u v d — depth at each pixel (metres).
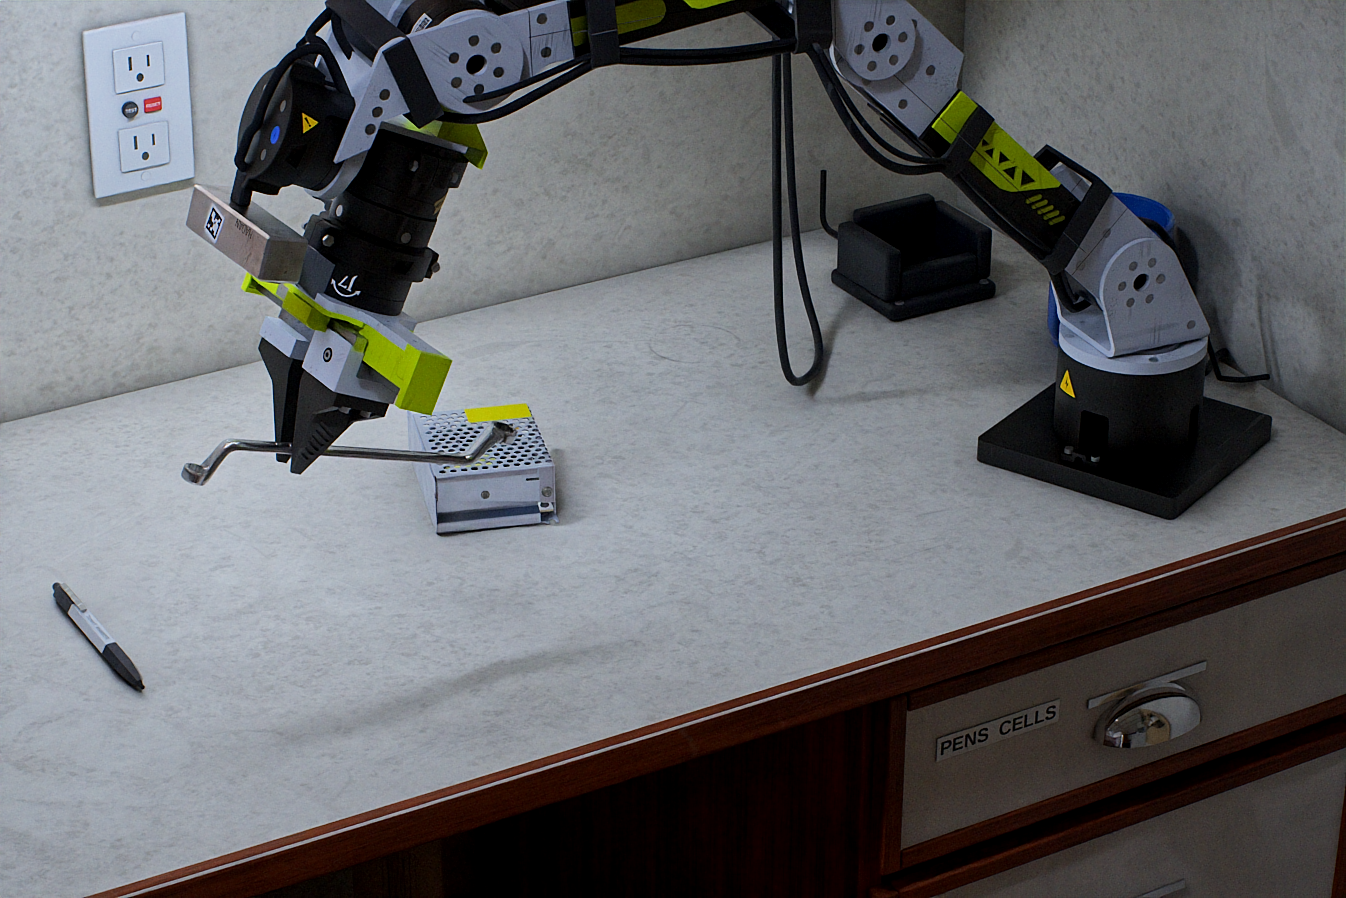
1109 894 2.062
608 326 2.237
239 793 1.712
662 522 1.985
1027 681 1.939
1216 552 1.957
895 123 1.904
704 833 2.119
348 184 1.716
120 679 1.814
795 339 2.221
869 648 1.853
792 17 1.829
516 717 1.783
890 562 1.943
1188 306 2.006
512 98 2.207
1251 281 2.170
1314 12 2.044
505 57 1.716
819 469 2.050
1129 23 2.215
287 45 2.098
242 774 1.729
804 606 1.895
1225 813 2.090
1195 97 2.172
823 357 2.196
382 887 2.187
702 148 2.309
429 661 1.836
